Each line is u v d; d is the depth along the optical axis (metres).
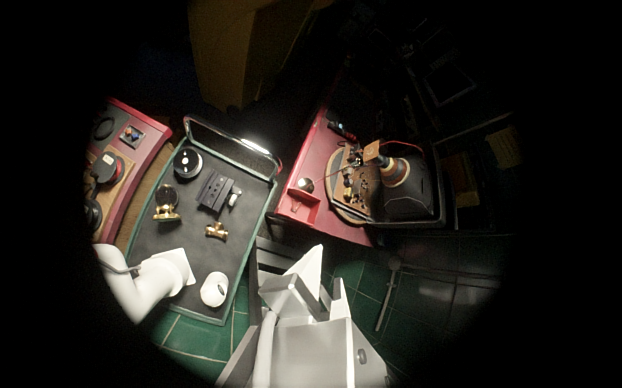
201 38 0.530
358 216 0.605
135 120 0.266
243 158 1.239
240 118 1.187
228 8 0.358
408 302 0.420
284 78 1.717
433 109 0.716
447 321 0.244
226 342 0.244
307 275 0.074
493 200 0.290
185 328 0.215
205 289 0.259
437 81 0.602
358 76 0.925
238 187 0.463
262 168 1.301
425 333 0.277
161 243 0.297
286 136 1.500
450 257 0.373
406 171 0.425
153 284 0.163
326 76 2.186
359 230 0.635
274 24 0.577
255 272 0.521
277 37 0.723
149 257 0.264
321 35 2.830
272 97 1.545
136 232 0.258
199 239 0.363
